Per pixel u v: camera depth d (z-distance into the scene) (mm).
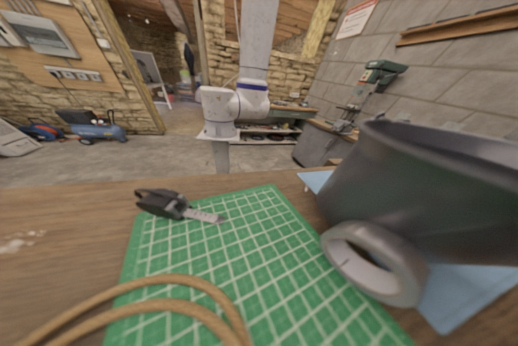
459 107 875
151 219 230
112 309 142
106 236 203
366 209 184
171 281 159
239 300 159
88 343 125
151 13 3855
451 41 874
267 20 445
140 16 4093
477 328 165
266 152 2178
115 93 1669
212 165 1682
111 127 1691
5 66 1317
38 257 173
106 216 229
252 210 271
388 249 142
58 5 1101
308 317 153
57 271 164
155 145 1946
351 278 178
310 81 2088
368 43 1319
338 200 230
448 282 203
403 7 1064
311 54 1862
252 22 445
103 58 1391
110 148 1739
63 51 1256
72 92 1570
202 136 713
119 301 147
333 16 1548
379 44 1236
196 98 4956
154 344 127
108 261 178
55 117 1734
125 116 1906
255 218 256
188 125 2844
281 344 135
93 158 1523
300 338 140
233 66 1716
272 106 1793
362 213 191
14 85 1433
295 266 195
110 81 1545
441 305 179
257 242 218
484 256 126
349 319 156
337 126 1094
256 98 626
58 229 203
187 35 4383
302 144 1728
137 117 1955
